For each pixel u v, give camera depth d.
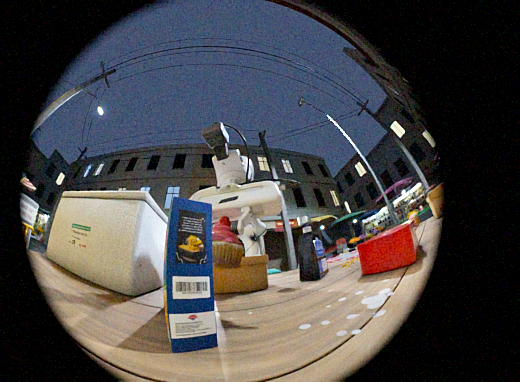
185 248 0.091
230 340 0.070
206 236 0.104
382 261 0.100
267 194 0.215
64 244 0.133
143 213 0.231
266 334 0.074
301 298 0.150
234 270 0.283
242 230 0.191
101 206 0.206
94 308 0.059
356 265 0.218
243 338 0.072
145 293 0.188
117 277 0.152
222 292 0.256
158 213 0.317
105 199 0.219
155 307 0.132
